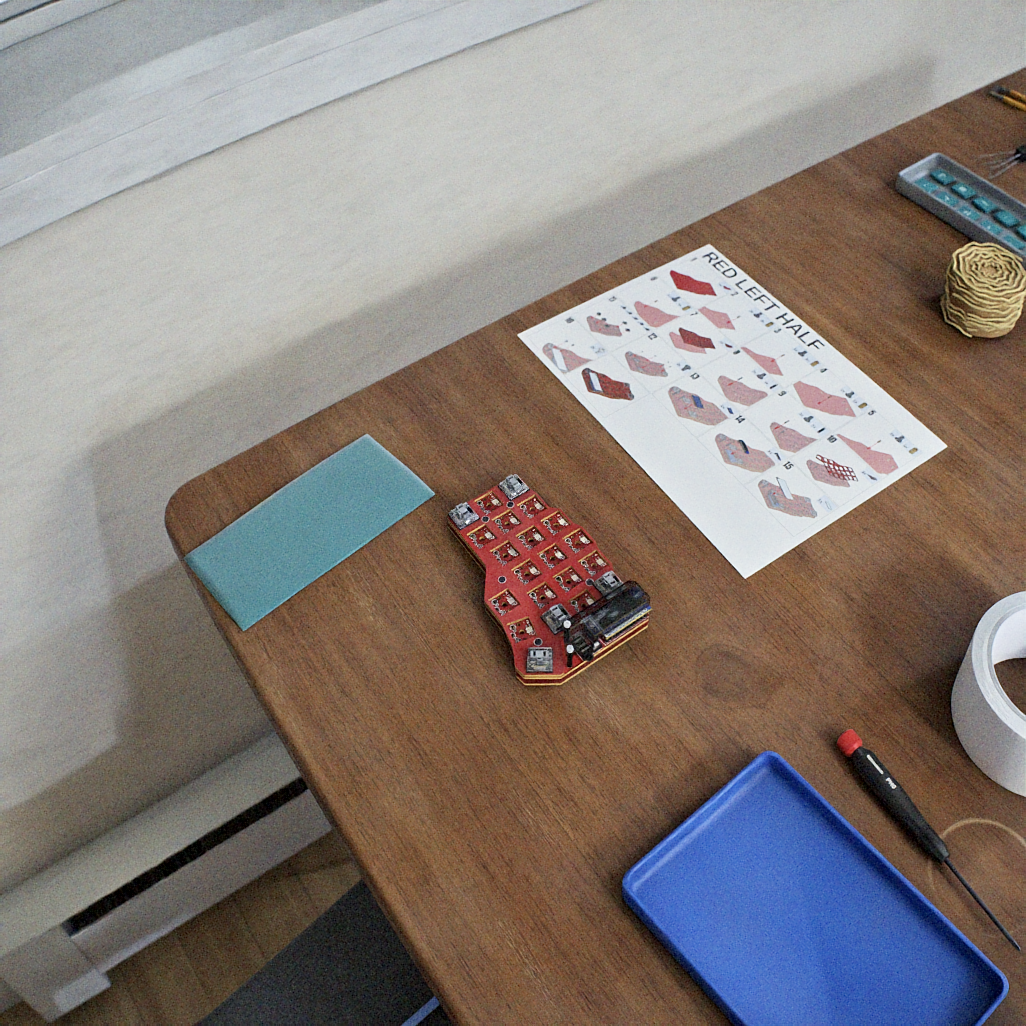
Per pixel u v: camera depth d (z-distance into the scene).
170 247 0.834
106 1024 1.233
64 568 0.946
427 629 0.653
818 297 0.832
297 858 1.370
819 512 0.695
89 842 1.175
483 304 1.074
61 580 0.952
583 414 0.761
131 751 1.134
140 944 1.227
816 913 0.527
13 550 0.901
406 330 1.034
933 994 0.495
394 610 0.663
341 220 0.918
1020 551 0.668
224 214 0.846
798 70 1.147
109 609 1.006
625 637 0.641
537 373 0.790
